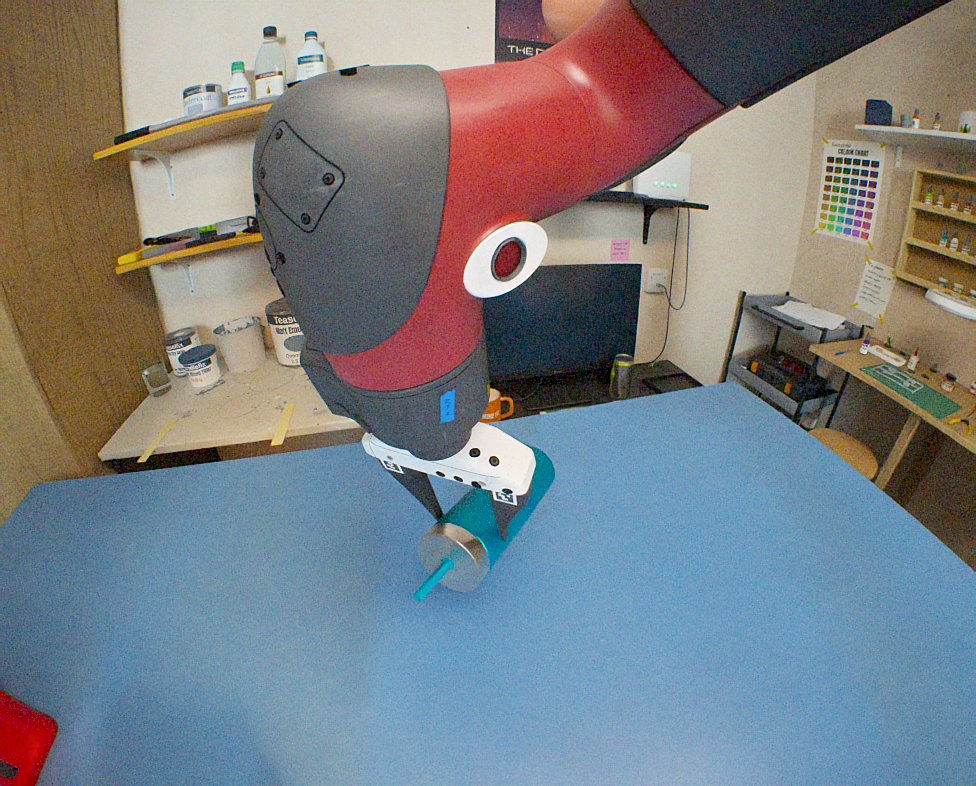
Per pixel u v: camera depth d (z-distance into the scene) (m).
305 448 1.329
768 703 0.276
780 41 0.086
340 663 0.339
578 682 0.329
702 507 0.534
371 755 0.258
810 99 1.125
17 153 0.351
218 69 0.700
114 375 0.727
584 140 0.154
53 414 0.506
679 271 1.378
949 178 0.708
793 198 1.341
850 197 1.138
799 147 1.228
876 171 0.989
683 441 0.678
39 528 0.406
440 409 0.193
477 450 0.255
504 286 0.167
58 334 0.530
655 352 1.529
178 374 0.935
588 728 0.286
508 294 1.056
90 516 0.459
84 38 0.424
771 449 0.644
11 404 0.450
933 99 0.668
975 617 0.268
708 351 1.606
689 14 0.095
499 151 0.130
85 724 0.199
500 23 0.839
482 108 0.122
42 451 0.515
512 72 0.136
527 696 0.318
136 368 0.825
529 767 0.256
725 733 0.260
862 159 1.029
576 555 0.474
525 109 0.133
